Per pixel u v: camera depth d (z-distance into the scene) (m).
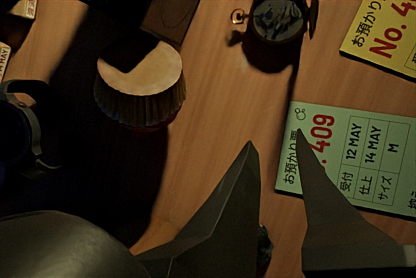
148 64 0.226
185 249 0.109
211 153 0.280
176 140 0.287
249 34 0.262
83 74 0.303
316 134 0.255
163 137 0.290
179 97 0.237
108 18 0.291
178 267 0.104
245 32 0.263
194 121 0.281
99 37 0.296
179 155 0.288
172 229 0.281
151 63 0.227
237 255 0.134
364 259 0.076
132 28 0.287
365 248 0.077
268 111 0.264
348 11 0.242
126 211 0.307
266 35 0.252
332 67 0.249
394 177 0.244
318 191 0.115
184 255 0.108
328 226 0.099
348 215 0.101
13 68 0.322
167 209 0.296
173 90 0.223
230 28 0.265
